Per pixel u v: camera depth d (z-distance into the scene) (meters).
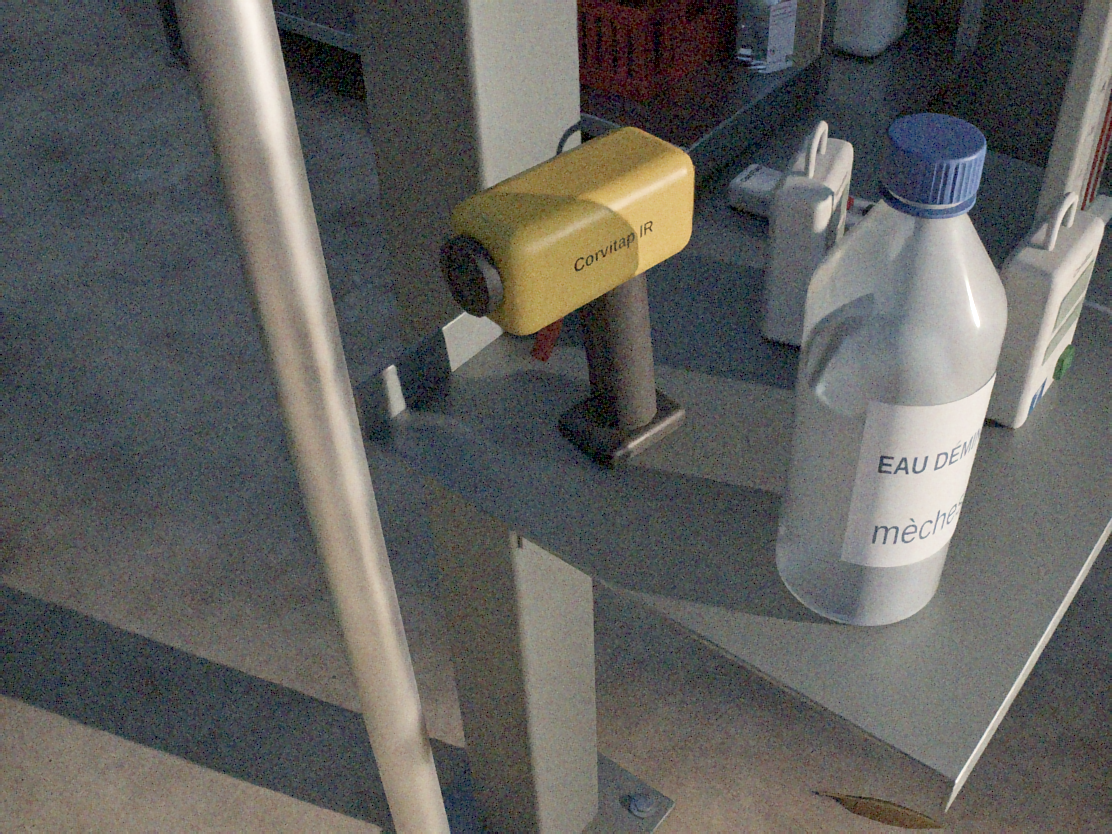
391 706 0.480
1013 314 0.520
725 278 0.659
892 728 0.438
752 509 0.526
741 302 0.642
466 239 0.440
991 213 0.701
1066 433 0.555
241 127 0.315
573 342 0.621
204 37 0.299
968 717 0.440
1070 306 0.533
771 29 1.673
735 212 0.710
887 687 0.452
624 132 0.484
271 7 0.308
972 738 0.433
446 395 0.593
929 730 0.437
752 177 0.705
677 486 0.539
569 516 0.527
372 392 0.560
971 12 1.768
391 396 0.573
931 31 1.837
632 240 0.467
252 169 0.323
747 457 0.551
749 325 0.626
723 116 1.640
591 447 0.549
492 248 0.436
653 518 0.525
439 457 0.559
